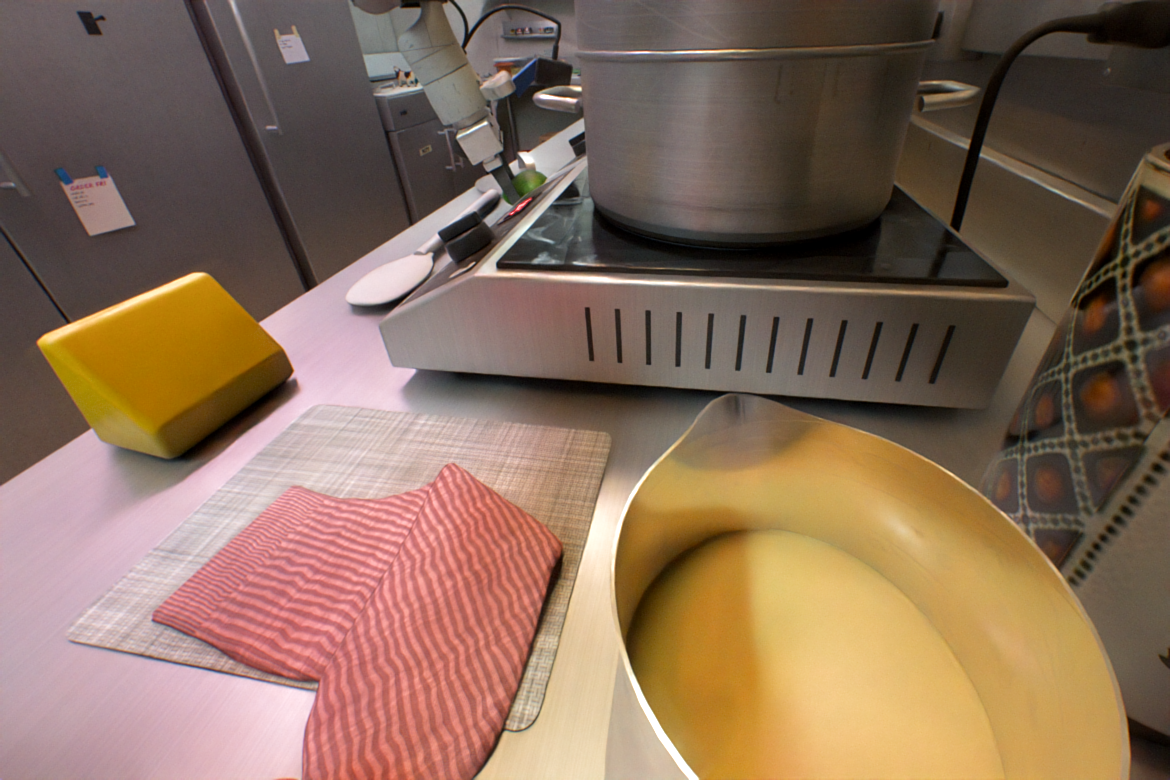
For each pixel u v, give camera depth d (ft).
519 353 1.120
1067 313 0.571
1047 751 0.297
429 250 1.883
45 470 1.011
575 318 1.046
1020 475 0.610
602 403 1.141
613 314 1.026
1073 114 1.461
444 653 0.667
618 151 1.081
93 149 4.133
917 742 0.375
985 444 0.995
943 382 0.989
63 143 3.941
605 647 0.687
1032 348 1.280
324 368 1.298
